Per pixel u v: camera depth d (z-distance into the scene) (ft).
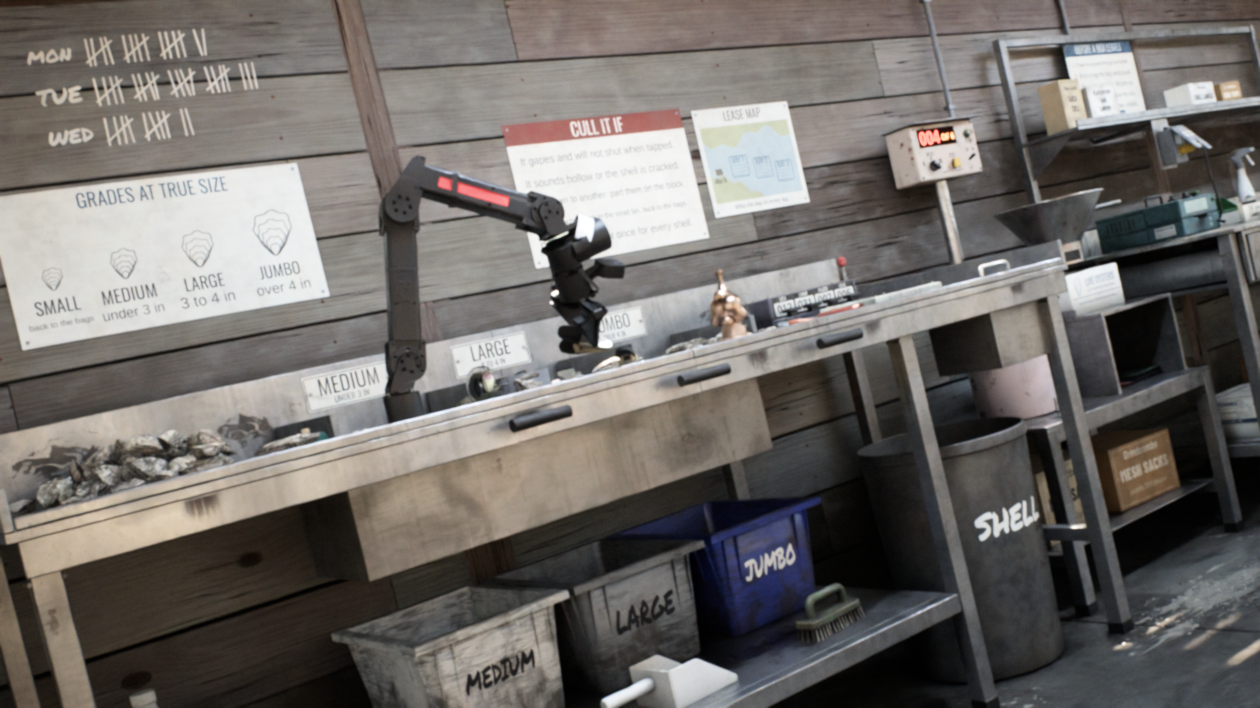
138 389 7.796
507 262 9.458
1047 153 12.771
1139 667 8.591
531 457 8.070
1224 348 15.258
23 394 7.404
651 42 10.535
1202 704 7.662
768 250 11.043
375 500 7.415
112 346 7.735
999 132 13.153
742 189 10.937
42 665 7.289
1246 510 12.201
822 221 11.477
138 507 5.295
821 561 10.980
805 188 11.389
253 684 7.998
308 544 8.312
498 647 7.424
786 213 11.223
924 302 8.347
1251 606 9.262
